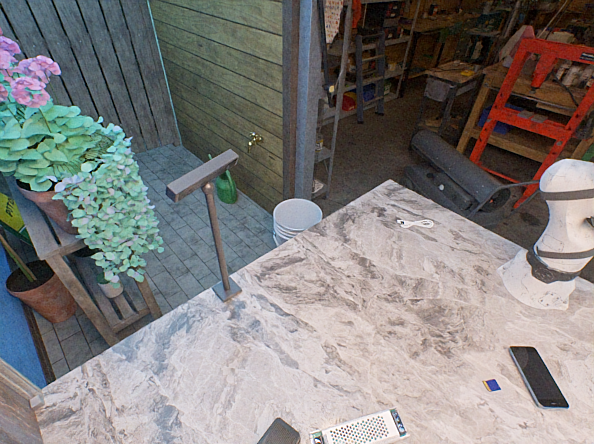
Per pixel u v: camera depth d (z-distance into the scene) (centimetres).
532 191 270.6
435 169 260.9
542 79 235.8
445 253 101.4
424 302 86.8
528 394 69.6
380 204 119.8
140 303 158.4
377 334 79.0
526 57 241.4
